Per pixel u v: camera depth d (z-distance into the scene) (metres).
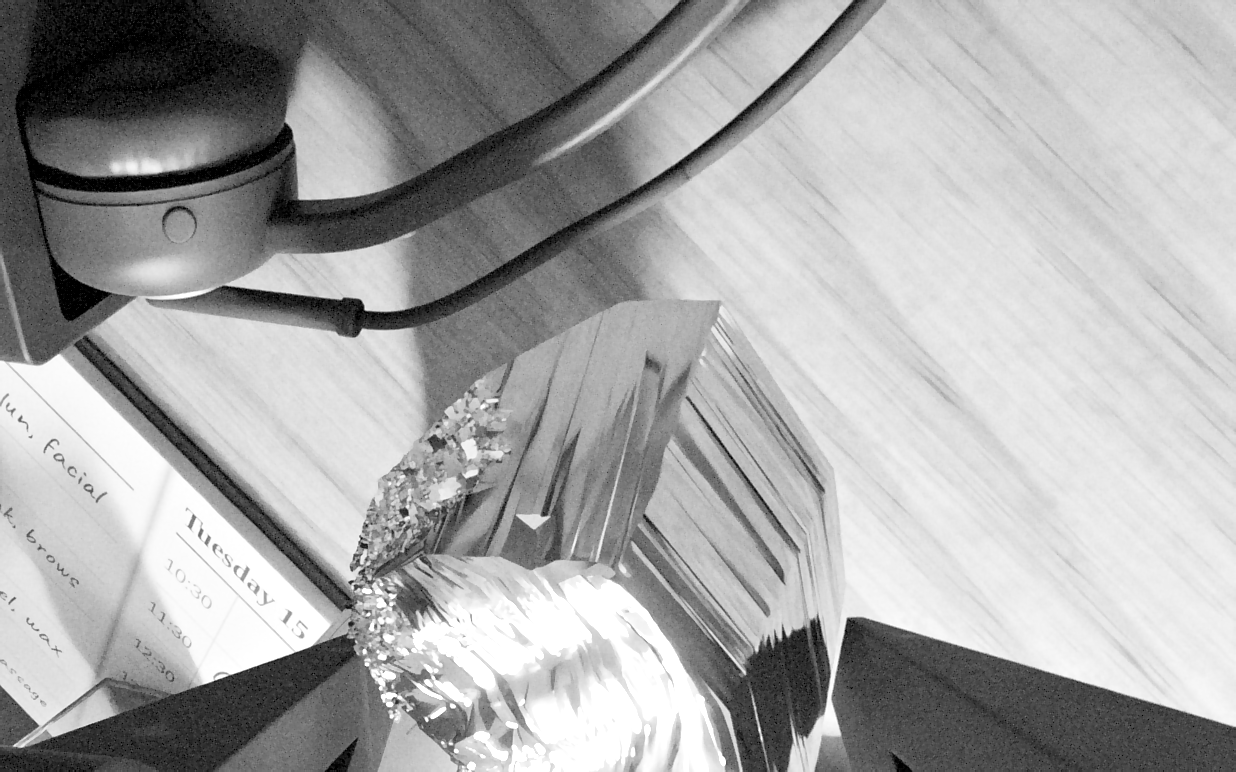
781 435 0.097
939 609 0.212
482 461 0.090
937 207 0.171
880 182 0.174
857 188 0.177
